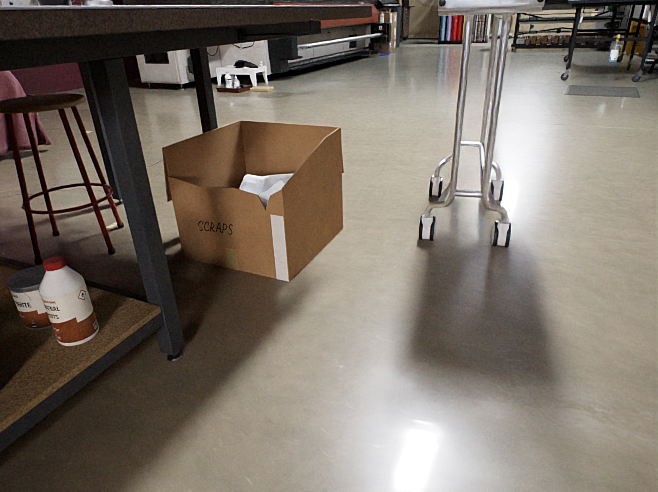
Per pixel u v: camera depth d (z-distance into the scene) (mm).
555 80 5975
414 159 3029
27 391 952
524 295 1560
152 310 1202
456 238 1966
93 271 1817
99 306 1228
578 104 4494
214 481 975
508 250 1852
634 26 8328
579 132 3514
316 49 8215
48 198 2041
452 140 3433
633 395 1147
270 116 4497
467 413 1114
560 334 1369
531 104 4578
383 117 4266
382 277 1699
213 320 1494
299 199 1659
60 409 1172
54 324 1053
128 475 995
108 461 1028
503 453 1011
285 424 1104
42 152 3542
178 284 1705
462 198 2377
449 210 2242
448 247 1894
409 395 1173
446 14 1432
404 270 1739
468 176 2685
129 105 1022
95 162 2013
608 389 1168
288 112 4649
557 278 1650
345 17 1553
